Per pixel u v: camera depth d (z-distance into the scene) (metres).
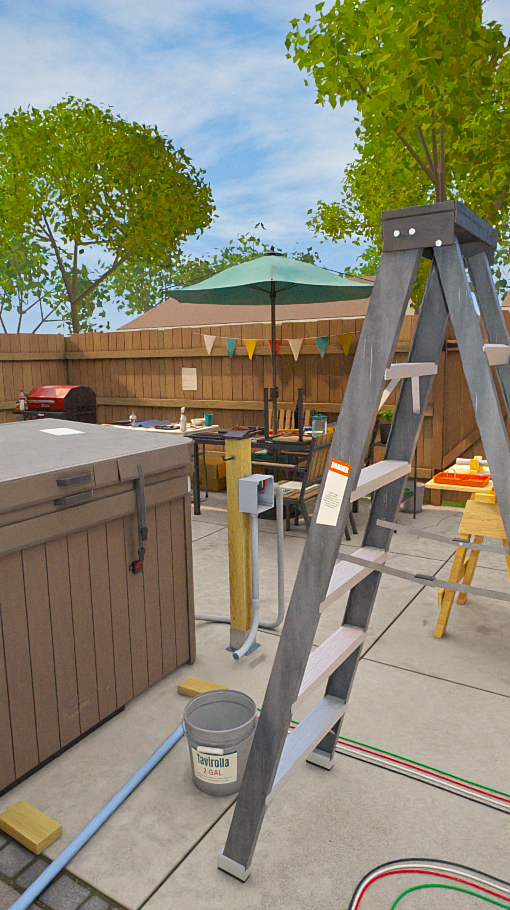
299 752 1.756
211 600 3.572
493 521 2.803
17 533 1.922
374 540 1.843
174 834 1.823
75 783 2.051
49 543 2.075
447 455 5.559
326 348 6.057
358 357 1.341
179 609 2.720
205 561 4.257
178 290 4.657
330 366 6.105
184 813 1.906
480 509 2.827
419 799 1.946
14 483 1.895
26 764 2.053
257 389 6.609
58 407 6.644
